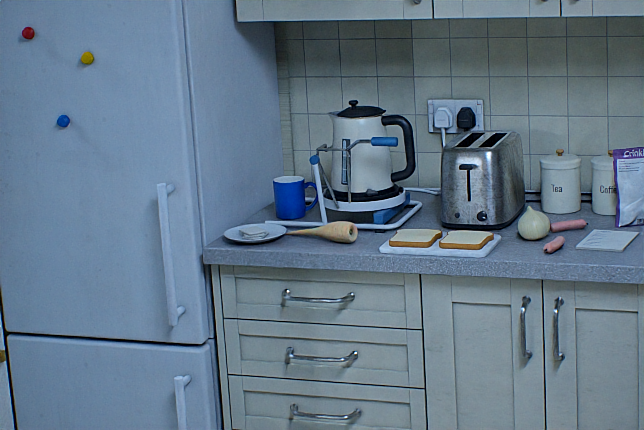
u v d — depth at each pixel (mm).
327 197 3614
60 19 3452
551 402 3320
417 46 3815
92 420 3711
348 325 3451
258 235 3500
